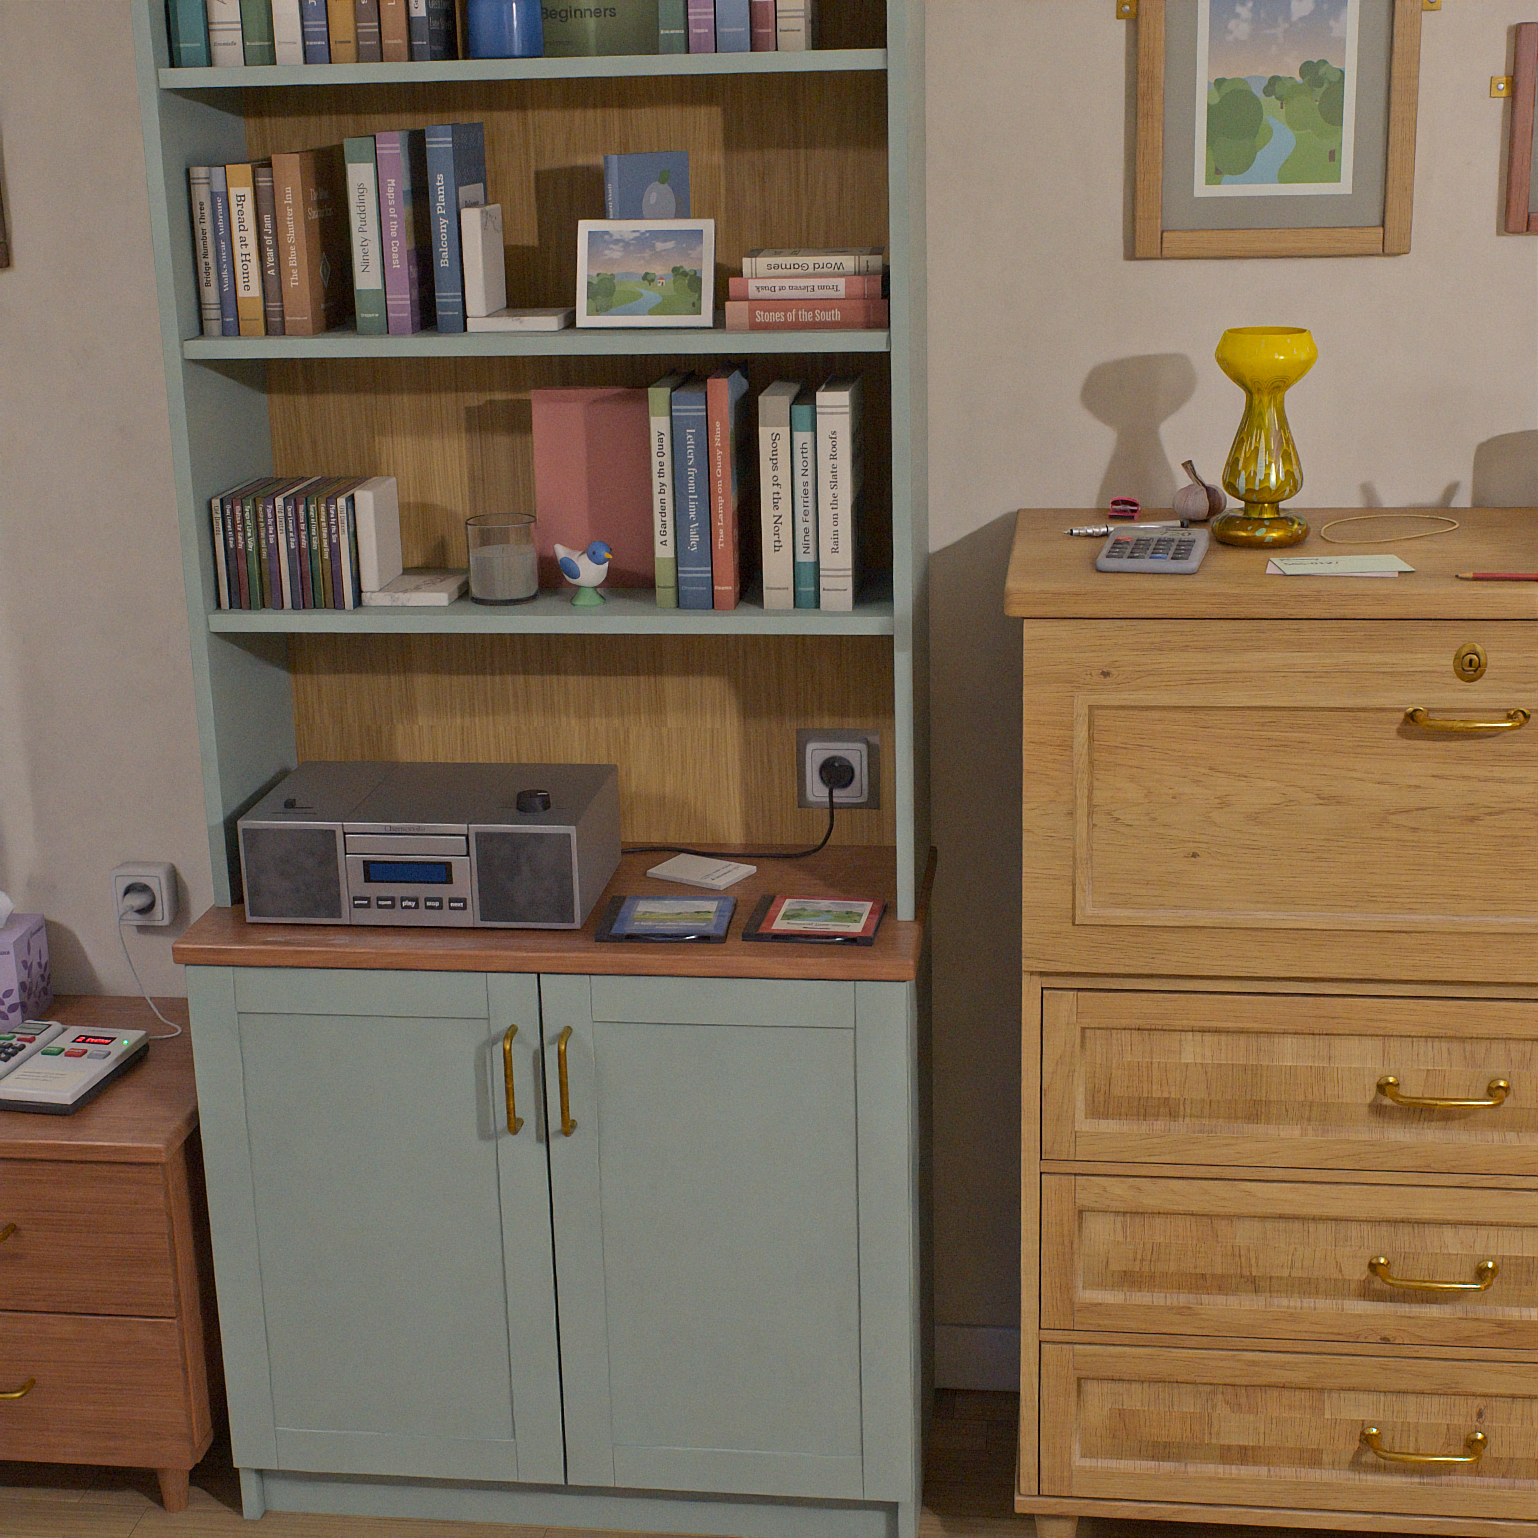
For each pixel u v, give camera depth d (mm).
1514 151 2590
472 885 2629
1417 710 2336
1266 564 2429
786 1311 2677
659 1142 2640
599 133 2713
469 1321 2733
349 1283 2740
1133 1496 2643
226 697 2723
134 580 2957
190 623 2657
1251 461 2491
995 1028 2972
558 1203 2673
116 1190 2695
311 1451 2804
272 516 2645
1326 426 2719
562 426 2695
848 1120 2603
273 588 2668
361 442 2848
